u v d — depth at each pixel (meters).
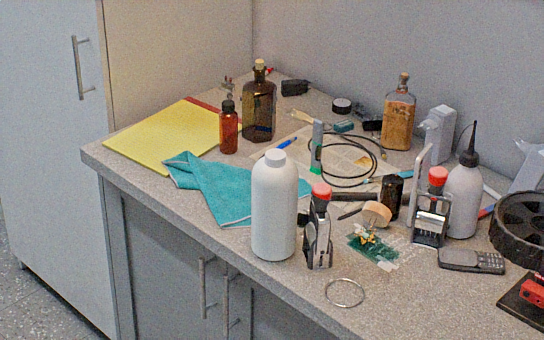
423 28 1.806
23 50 2.141
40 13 1.995
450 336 1.381
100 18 1.824
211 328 1.827
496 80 1.722
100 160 1.817
